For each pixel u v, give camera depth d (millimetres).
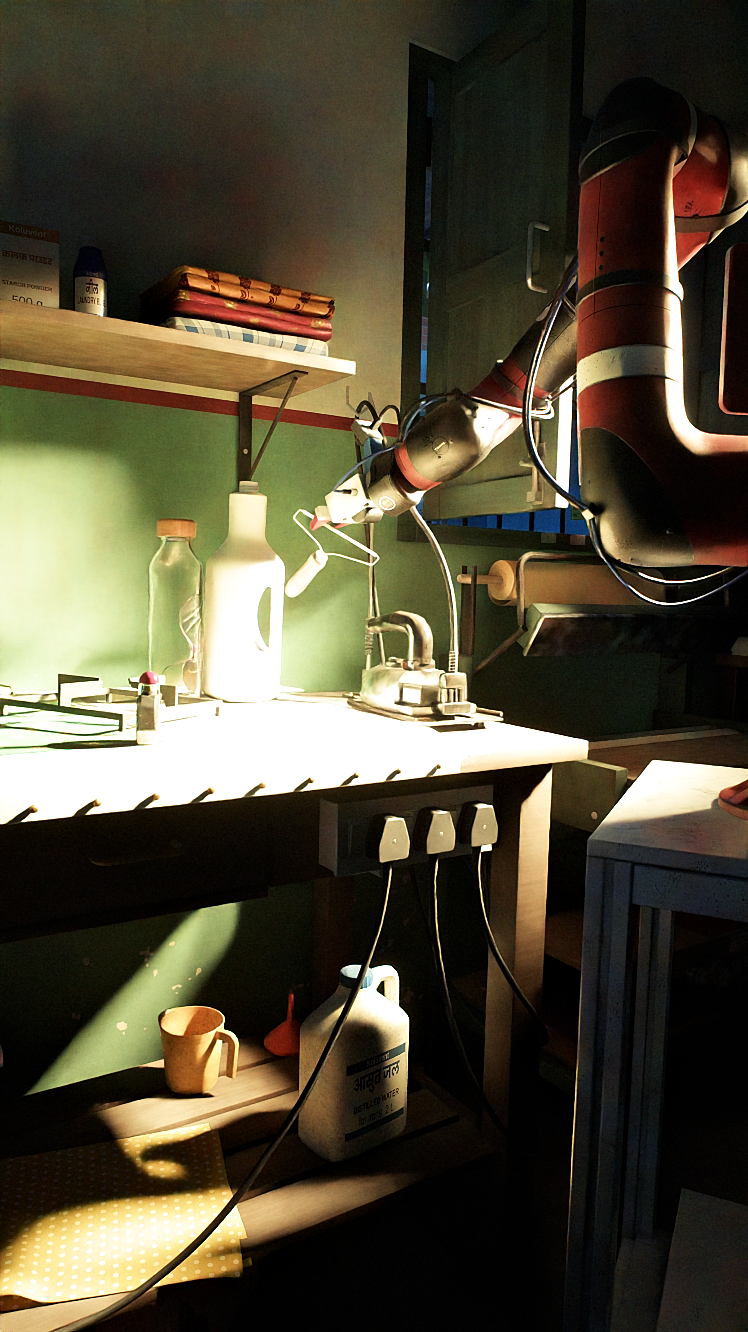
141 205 1443
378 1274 1308
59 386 1400
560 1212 1449
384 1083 1247
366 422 1329
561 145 1426
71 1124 1283
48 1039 1479
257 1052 1499
